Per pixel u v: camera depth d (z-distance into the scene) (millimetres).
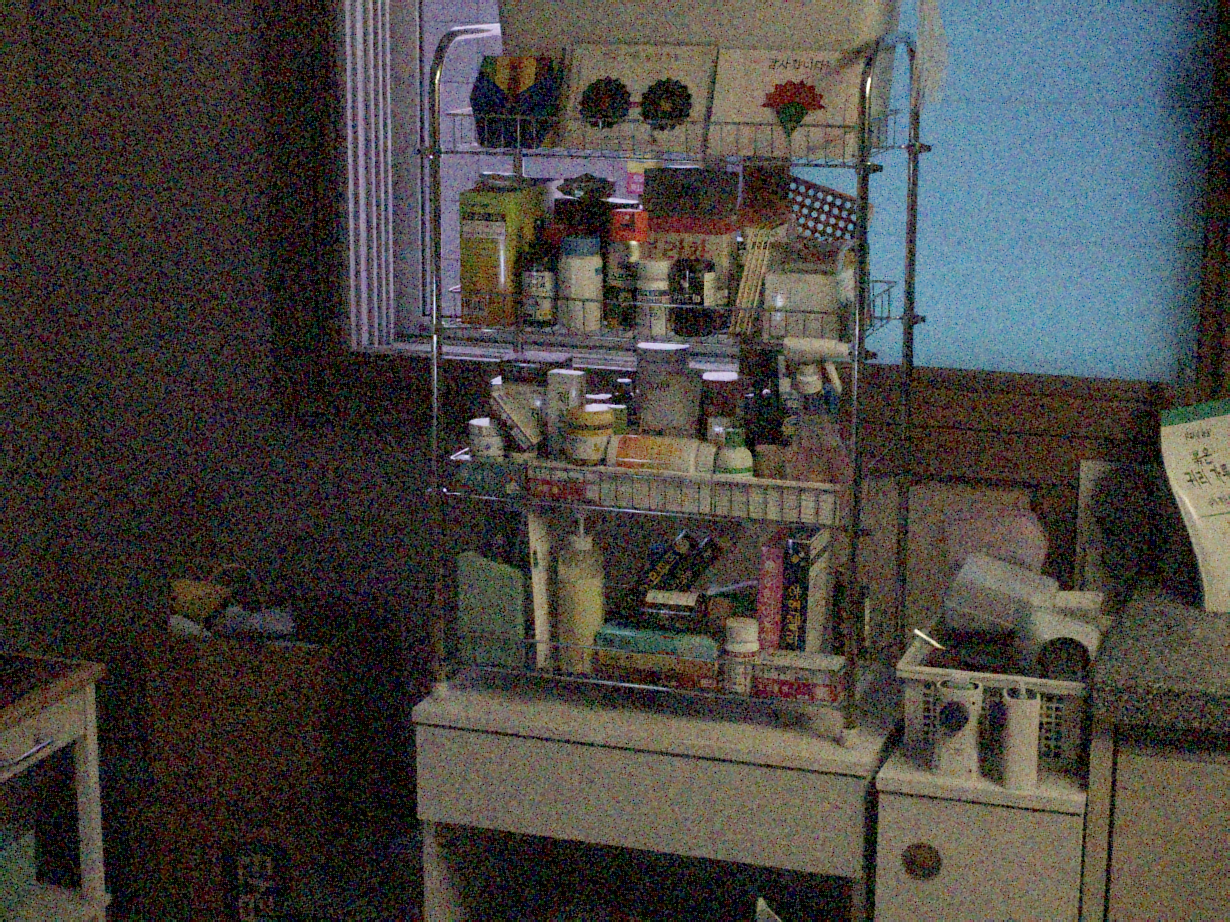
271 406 3699
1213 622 2960
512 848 3394
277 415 3676
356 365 3616
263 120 3602
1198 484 3036
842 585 3092
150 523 3818
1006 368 3316
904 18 3262
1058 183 3238
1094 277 3248
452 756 3051
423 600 3680
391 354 3594
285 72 3551
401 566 3681
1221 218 3163
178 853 3523
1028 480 3300
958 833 2825
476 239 2961
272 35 3546
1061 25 3193
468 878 3235
